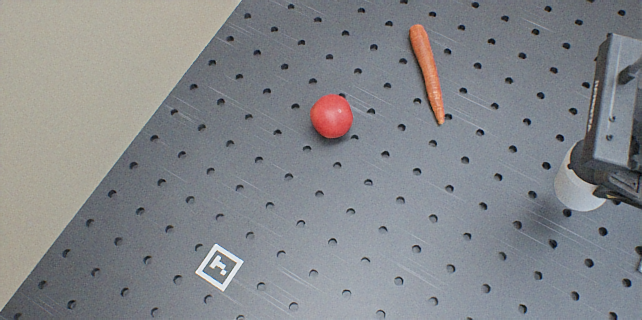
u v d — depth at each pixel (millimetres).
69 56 670
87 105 743
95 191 854
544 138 861
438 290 783
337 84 907
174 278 806
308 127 881
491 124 873
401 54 924
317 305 781
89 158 804
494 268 792
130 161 870
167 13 802
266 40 942
